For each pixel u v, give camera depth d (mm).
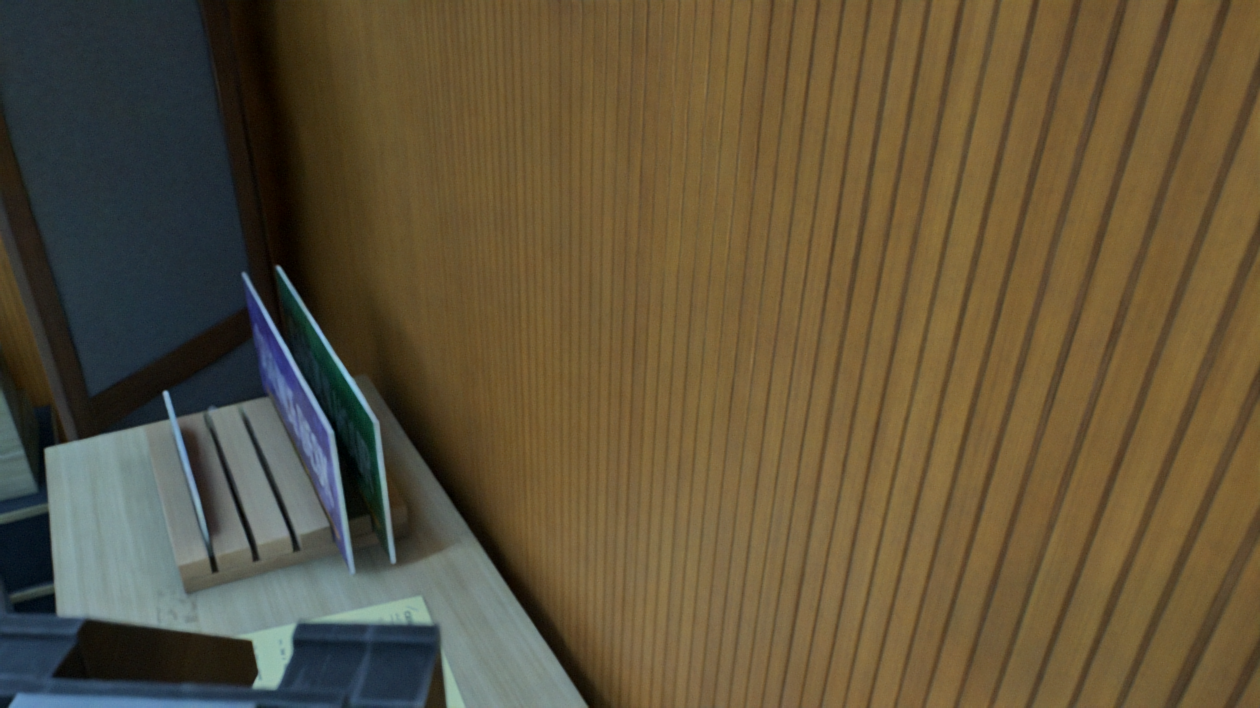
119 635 200
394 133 1072
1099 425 358
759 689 635
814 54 446
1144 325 333
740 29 490
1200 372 319
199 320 1520
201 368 1544
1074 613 389
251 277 1584
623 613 812
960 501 431
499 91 783
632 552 765
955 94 381
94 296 1352
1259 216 291
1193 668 347
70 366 1343
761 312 532
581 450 809
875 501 484
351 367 1611
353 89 1182
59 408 1370
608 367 724
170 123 1378
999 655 432
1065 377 366
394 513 1068
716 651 677
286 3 1398
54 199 1263
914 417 445
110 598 1050
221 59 1413
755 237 521
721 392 589
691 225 575
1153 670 363
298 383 1024
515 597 1081
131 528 1149
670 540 700
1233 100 290
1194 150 304
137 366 1445
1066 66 336
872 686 523
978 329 399
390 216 1169
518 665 916
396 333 1281
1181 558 341
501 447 998
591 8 619
